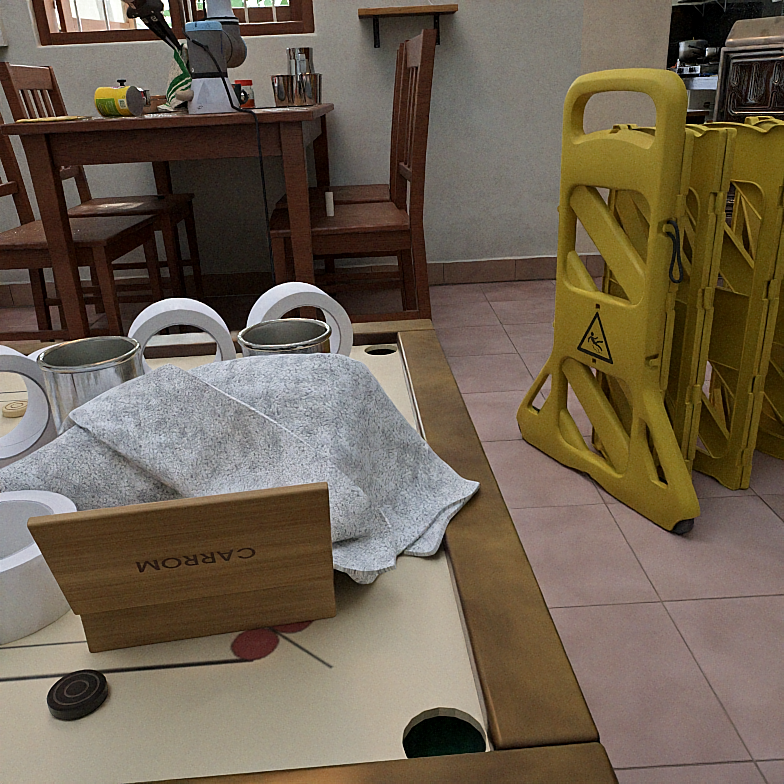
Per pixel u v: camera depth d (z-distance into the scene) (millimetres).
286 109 1898
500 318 2691
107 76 2847
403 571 490
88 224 2234
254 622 441
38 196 1861
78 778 350
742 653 1079
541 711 355
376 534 454
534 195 3068
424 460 540
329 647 425
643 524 1403
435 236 3120
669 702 1000
